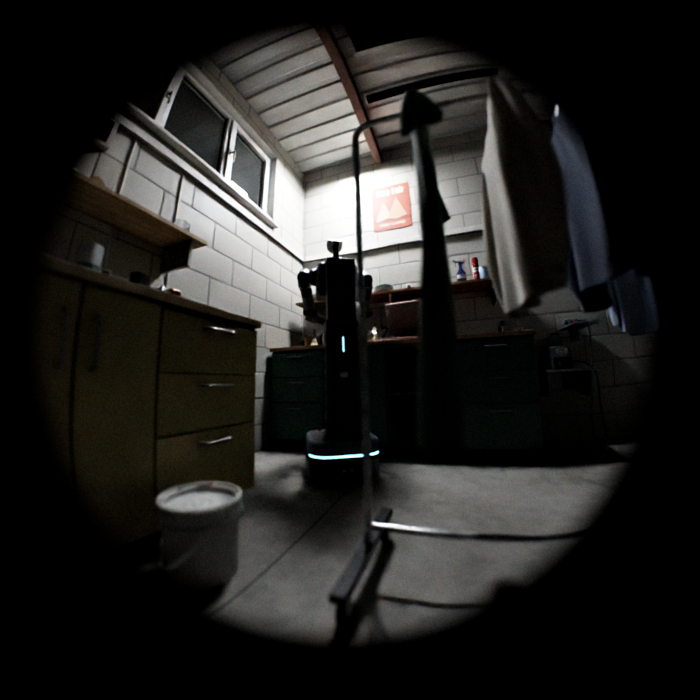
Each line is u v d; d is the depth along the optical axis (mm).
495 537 643
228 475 1115
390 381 2214
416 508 1192
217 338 1137
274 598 641
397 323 2553
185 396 967
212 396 1085
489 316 2507
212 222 2010
